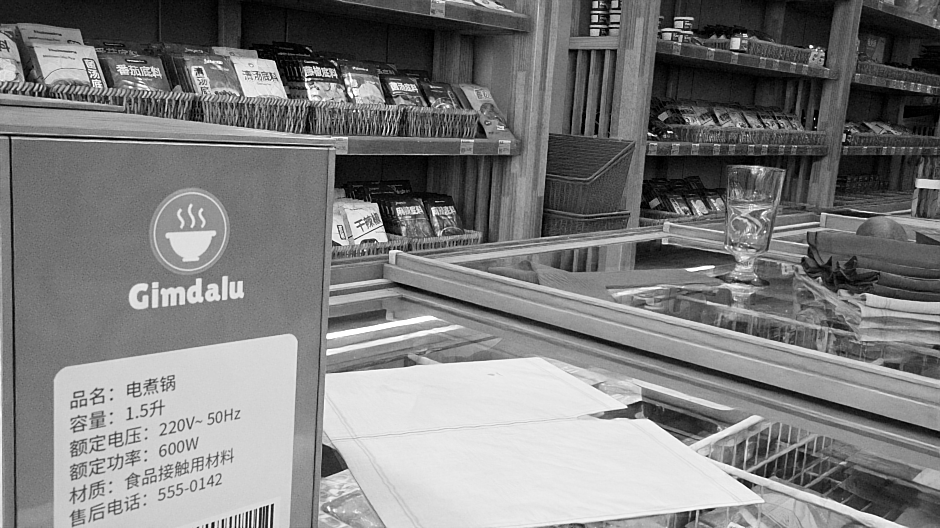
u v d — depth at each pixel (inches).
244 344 14.00
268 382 14.45
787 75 182.45
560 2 130.89
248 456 14.43
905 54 246.67
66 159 11.58
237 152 13.33
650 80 130.03
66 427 12.20
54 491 12.24
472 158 121.86
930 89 224.34
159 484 13.37
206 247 13.23
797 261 54.89
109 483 12.79
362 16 107.70
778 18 189.48
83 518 12.61
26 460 11.90
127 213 12.28
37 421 11.91
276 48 95.07
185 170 12.78
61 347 11.96
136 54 83.36
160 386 13.09
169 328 13.03
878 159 253.93
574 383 29.72
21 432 11.79
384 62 107.37
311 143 14.25
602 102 133.76
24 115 14.09
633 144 119.67
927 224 77.35
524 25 109.70
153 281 12.73
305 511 15.49
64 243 11.75
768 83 192.22
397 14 102.41
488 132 109.22
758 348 30.63
